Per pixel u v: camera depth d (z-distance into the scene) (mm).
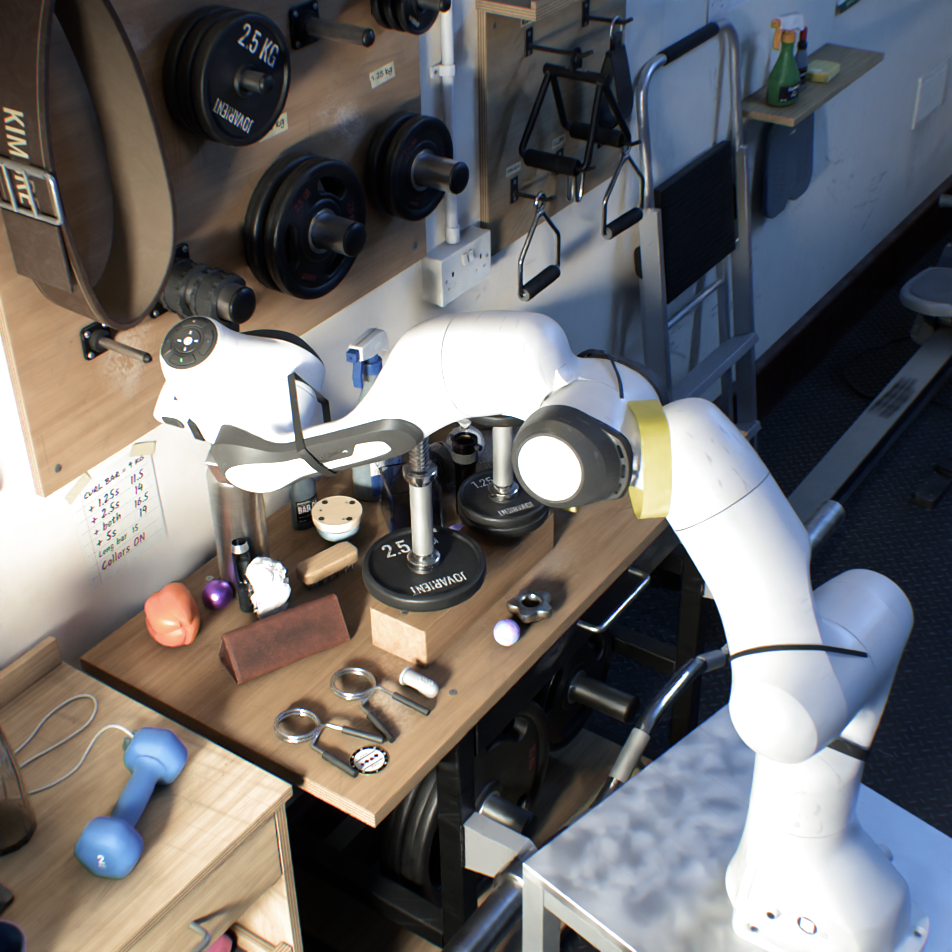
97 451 1953
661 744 3043
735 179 3315
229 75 1824
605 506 2267
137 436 2008
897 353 4337
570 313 2982
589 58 2693
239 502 2008
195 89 1794
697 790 1792
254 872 1790
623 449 1420
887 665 1467
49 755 1827
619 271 3106
